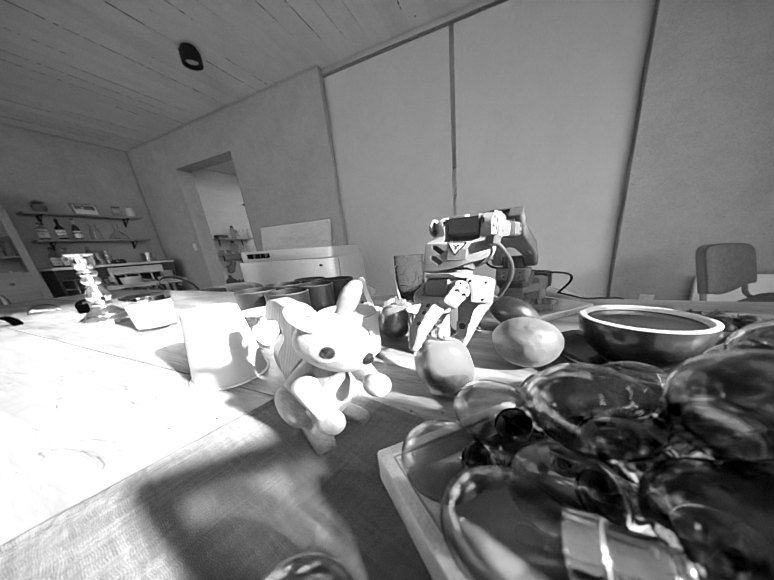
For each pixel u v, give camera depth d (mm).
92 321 634
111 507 160
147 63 2022
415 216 2321
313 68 2195
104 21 1645
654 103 1484
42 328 659
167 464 191
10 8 1522
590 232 1850
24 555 137
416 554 125
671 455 122
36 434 237
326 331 159
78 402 288
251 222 3065
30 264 2656
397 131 2151
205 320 280
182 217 3559
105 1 1521
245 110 2599
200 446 206
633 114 1578
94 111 2601
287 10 1661
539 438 161
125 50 1884
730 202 1490
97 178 3343
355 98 2201
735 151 1422
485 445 146
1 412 278
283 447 199
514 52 1704
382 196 2384
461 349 230
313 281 684
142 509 157
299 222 2780
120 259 3307
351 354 155
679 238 1625
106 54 1906
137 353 429
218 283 3844
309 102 2305
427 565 116
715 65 1356
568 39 1586
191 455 198
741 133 1394
